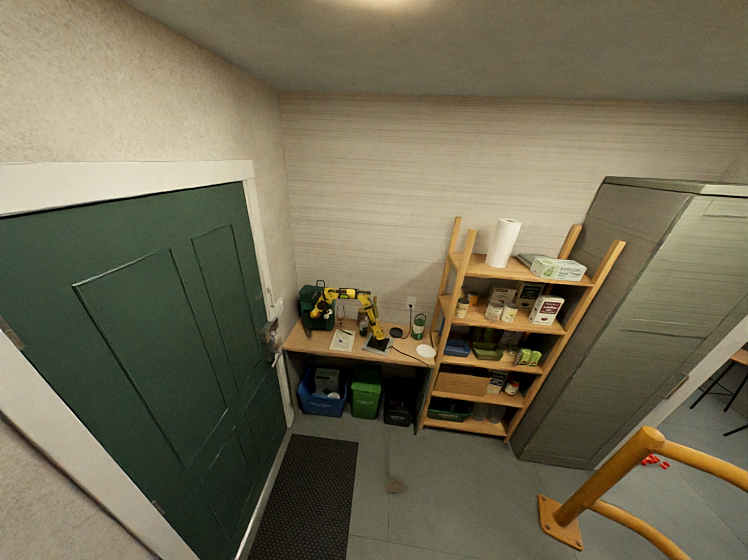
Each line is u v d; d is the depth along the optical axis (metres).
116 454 0.702
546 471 1.945
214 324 1.068
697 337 1.298
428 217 1.666
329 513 1.656
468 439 2.142
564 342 1.569
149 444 0.805
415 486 1.818
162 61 0.725
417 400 2.159
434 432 2.184
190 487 1.015
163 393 0.841
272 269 1.567
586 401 1.610
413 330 1.931
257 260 1.375
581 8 0.553
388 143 1.486
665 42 0.681
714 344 1.299
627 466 1.240
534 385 1.791
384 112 1.414
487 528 1.627
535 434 1.821
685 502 1.802
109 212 0.627
